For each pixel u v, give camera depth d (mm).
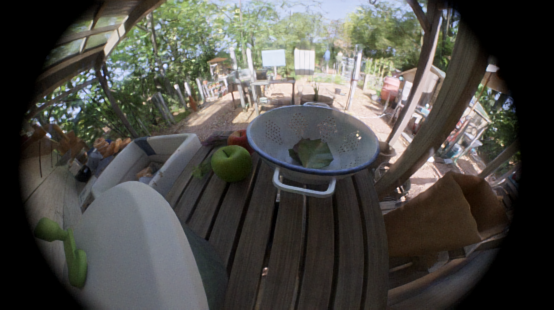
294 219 200
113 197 69
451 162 953
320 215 200
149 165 630
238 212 217
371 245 139
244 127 2145
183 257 52
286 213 210
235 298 98
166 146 484
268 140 296
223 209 223
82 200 190
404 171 183
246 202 241
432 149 119
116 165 396
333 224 184
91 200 208
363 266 116
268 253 618
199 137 2068
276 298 99
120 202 66
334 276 124
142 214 63
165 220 69
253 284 119
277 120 305
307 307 81
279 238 177
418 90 538
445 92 57
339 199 217
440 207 92
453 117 61
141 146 508
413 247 113
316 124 317
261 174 282
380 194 266
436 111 88
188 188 264
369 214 183
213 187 263
